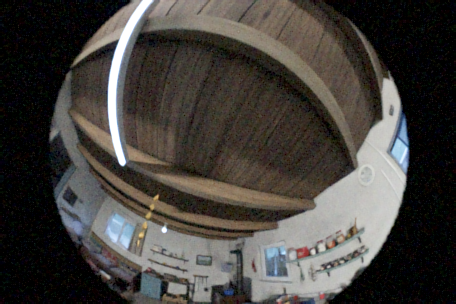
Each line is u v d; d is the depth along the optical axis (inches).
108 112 14.50
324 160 24.07
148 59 9.90
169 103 16.11
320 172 27.44
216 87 14.95
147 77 12.25
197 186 23.81
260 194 30.47
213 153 22.91
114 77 5.60
